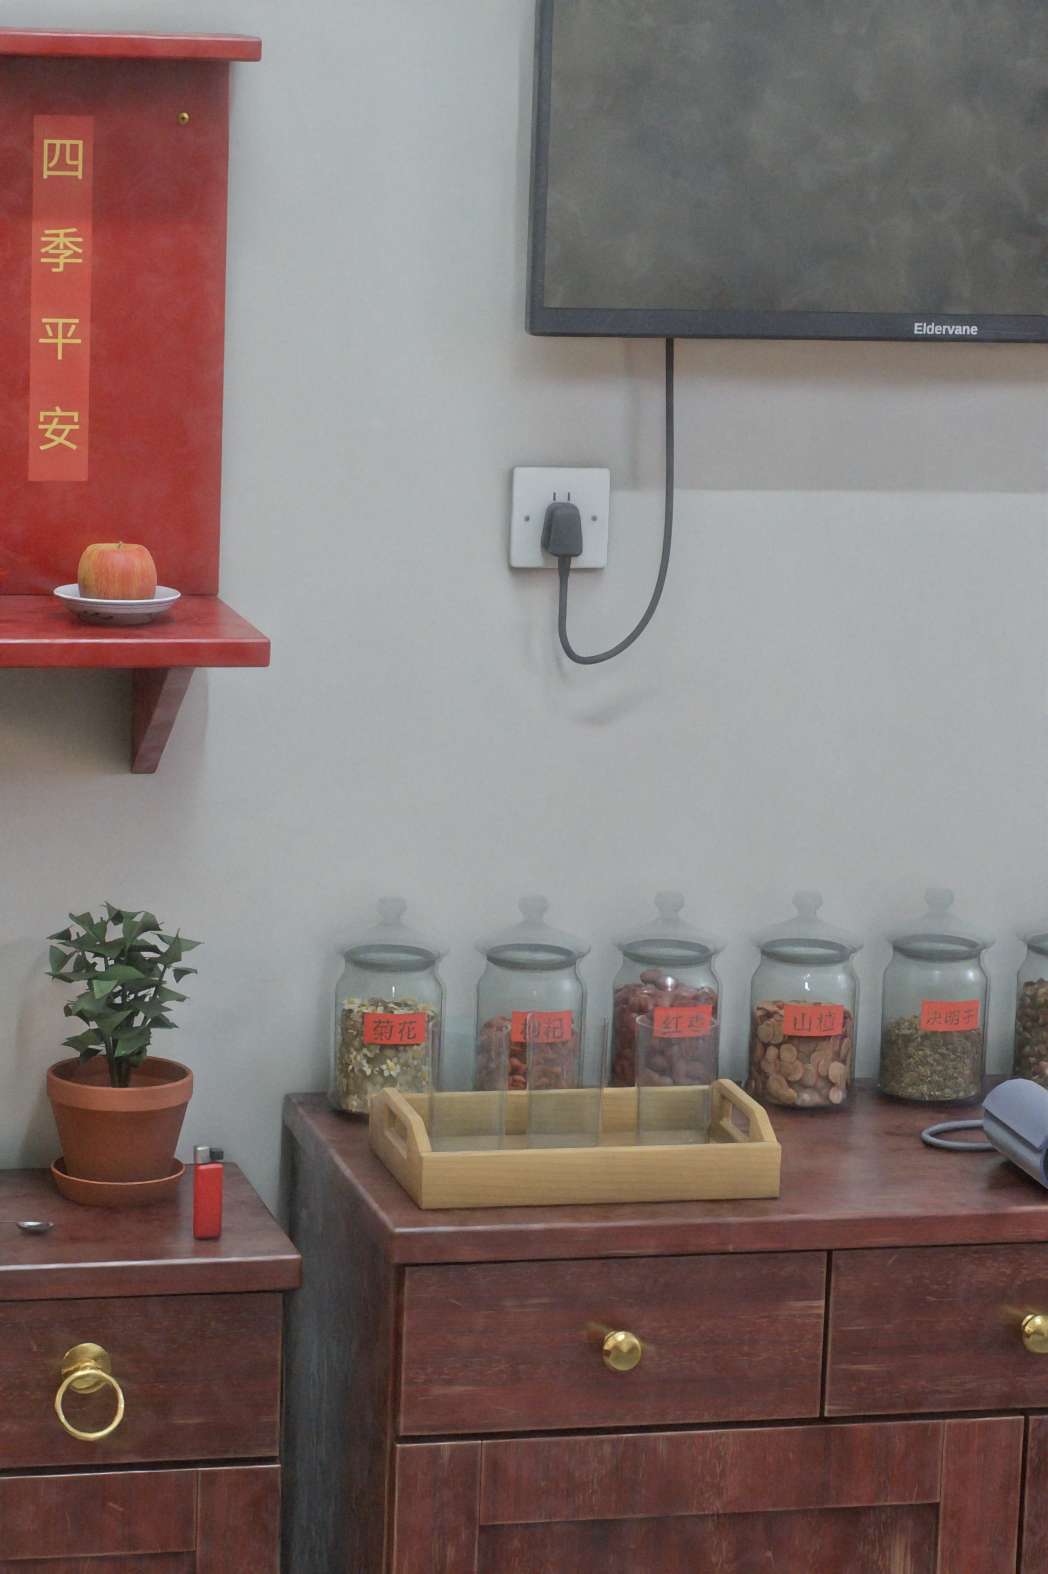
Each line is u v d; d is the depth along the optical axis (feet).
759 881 13.805
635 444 13.467
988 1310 12.684
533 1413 12.418
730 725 13.694
